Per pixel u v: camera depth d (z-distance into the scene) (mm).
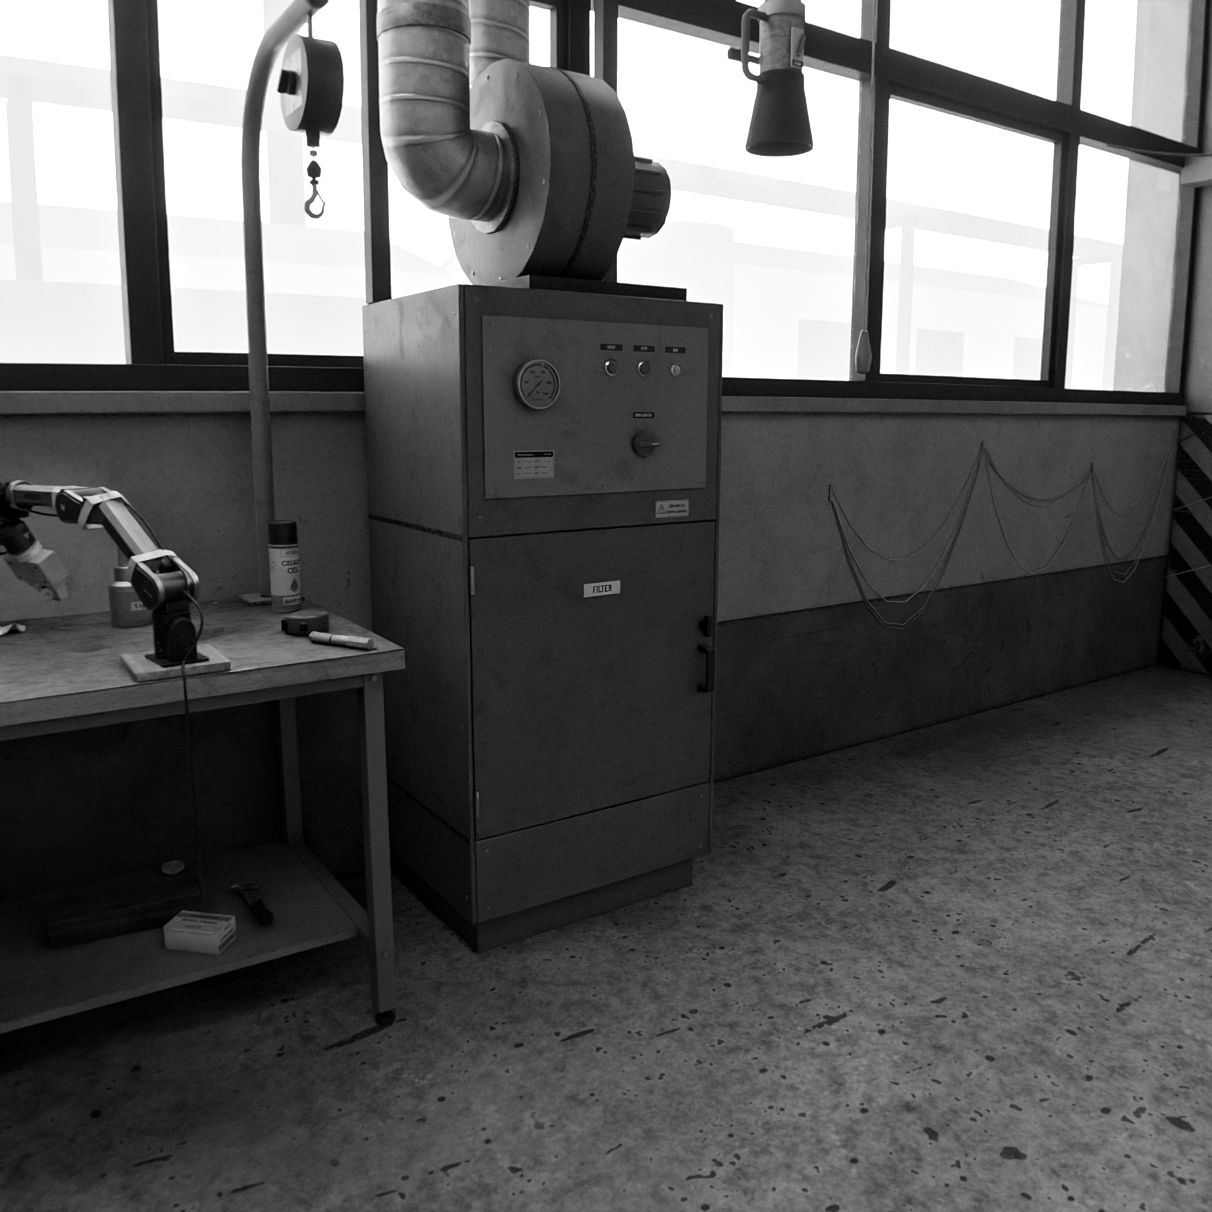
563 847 2406
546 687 2313
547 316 2176
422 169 2194
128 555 1782
